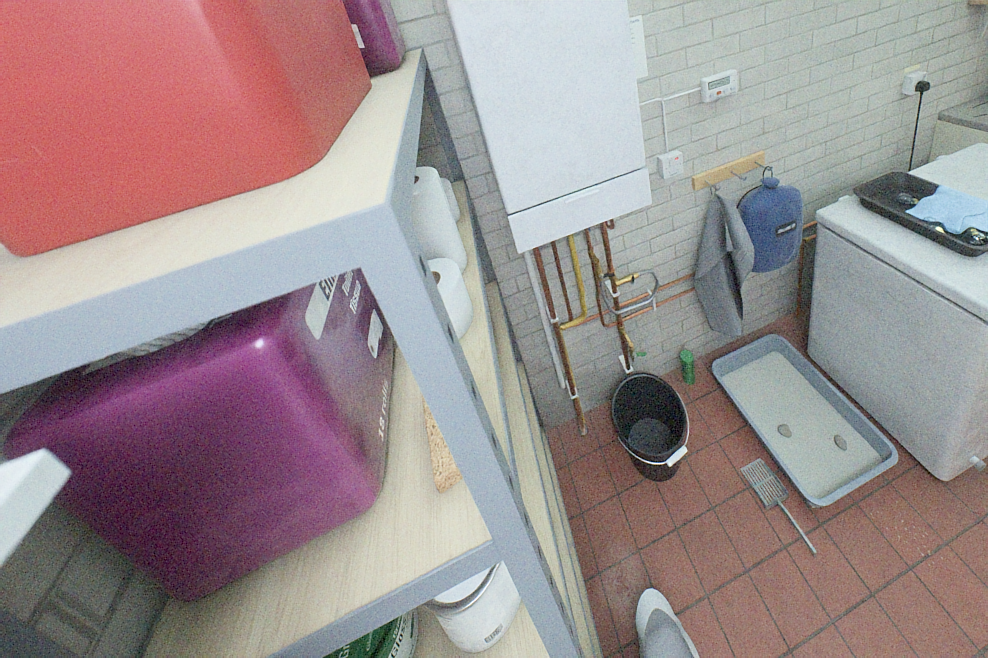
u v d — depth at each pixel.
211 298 0.227
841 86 1.489
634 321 1.560
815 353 1.584
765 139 1.459
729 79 1.286
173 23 0.260
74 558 0.341
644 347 1.627
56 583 0.325
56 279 0.242
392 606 0.363
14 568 0.305
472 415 0.314
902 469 1.278
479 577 0.537
